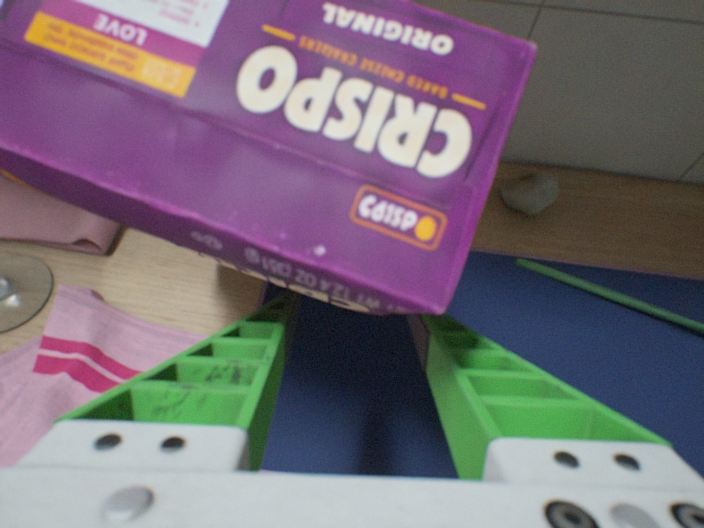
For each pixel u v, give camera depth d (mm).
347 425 311
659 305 369
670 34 335
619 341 351
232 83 91
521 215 417
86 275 368
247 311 356
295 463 297
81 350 312
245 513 58
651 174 452
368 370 332
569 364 340
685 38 336
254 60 91
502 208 421
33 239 372
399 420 314
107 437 79
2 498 58
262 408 102
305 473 294
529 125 421
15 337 338
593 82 376
